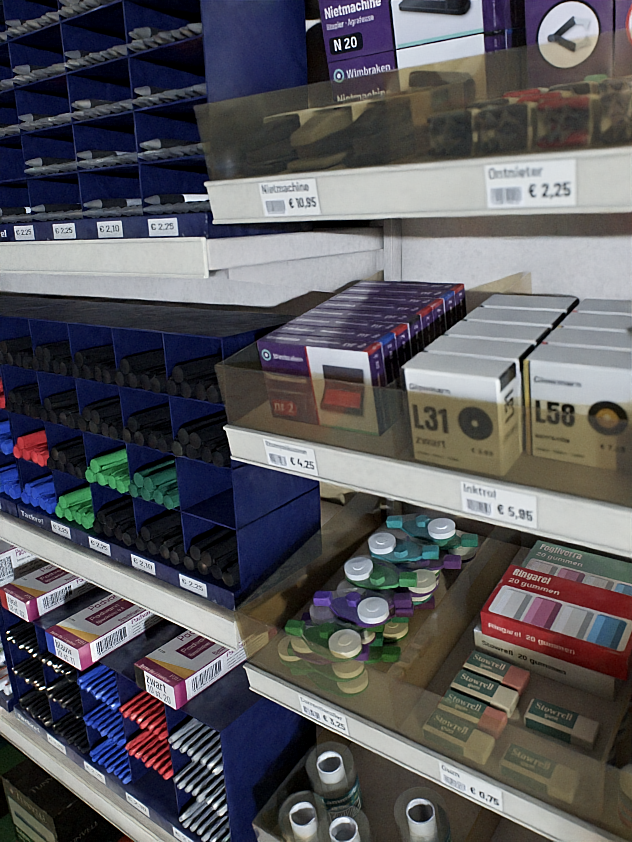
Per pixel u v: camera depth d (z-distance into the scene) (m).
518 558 0.774
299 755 0.873
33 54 0.737
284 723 0.836
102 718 0.923
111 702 0.871
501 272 0.728
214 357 0.706
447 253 0.761
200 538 0.761
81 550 0.845
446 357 0.492
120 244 0.640
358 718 0.615
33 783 1.265
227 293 0.981
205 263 0.580
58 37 0.707
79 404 0.802
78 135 0.689
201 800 0.790
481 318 0.551
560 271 0.691
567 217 0.673
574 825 0.499
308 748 0.888
